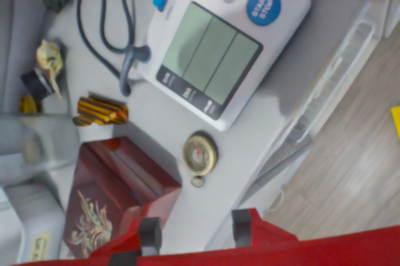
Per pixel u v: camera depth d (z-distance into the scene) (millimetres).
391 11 578
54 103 469
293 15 188
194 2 209
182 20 216
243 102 225
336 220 1043
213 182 283
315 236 1097
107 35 362
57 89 422
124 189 264
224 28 206
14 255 532
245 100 225
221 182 277
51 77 408
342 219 1029
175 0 215
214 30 209
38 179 549
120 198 260
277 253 86
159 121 321
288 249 88
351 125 983
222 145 271
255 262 83
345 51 883
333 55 218
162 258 88
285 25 192
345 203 1019
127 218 257
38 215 444
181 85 233
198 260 86
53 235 481
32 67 509
